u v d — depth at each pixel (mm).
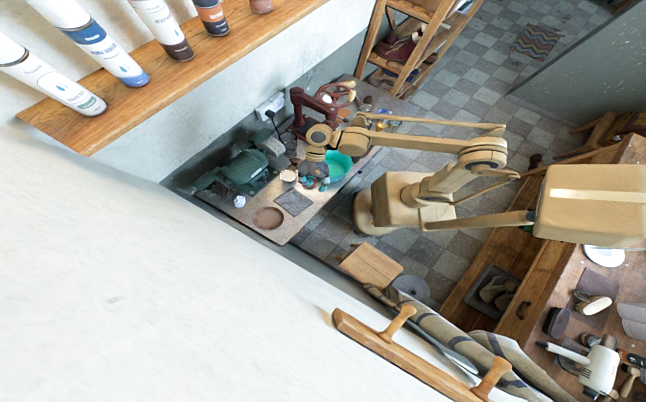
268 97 976
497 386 476
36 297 119
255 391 140
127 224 286
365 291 1286
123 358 113
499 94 2449
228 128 922
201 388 121
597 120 2113
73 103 378
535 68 2612
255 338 197
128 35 451
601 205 385
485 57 2616
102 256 188
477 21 2809
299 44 870
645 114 1778
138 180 658
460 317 1537
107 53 365
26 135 438
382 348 333
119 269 184
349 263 1367
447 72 2502
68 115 416
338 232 1855
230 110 850
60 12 298
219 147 973
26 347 94
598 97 2002
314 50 975
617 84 1858
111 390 96
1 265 125
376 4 1061
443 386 323
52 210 215
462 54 2607
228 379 137
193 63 472
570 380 900
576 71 1920
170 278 216
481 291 1557
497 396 516
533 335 944
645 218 352
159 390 108
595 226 375
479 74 2524
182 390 114
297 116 1124
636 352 948
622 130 1788
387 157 2110
